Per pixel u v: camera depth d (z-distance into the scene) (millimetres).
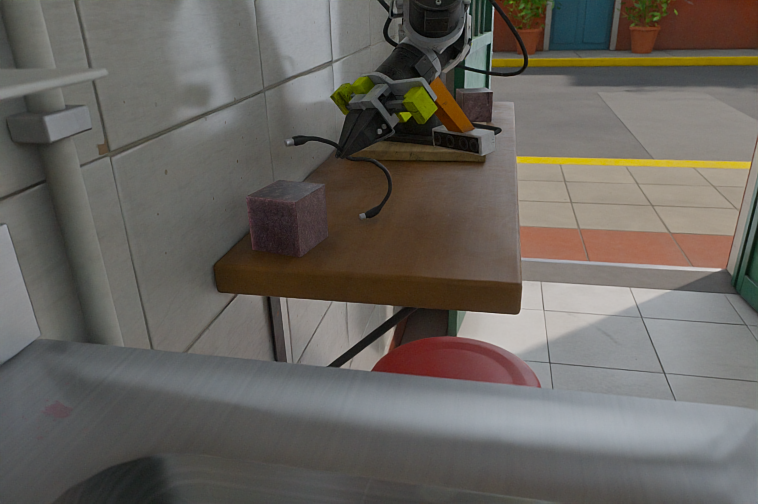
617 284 2227
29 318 345
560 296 2153
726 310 2026
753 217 2061
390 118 633
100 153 419
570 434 264
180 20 512
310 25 853
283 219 587
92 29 404
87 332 417
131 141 454
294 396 295
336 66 998
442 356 1044
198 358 329
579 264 2397
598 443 259
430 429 270
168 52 497
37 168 363
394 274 556
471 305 547
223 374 314
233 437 269
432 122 966
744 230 2106
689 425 267
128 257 458
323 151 951
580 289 2198
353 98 660
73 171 360
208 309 593
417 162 918
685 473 241
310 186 619
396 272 559
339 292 571
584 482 238
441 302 552
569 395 290
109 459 260
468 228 657
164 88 494
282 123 765
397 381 304
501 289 534
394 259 587
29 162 356
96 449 264
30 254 361
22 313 340
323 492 254
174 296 528
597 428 267
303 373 313
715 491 232
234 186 636
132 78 450
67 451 264
